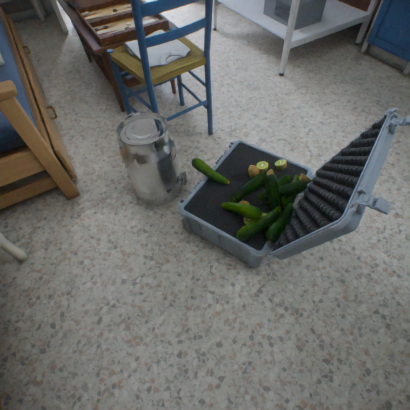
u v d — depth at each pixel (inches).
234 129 65.00
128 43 51.32
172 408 34.41
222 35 93.64
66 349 38.74
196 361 37.32
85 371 37.09
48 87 78.42
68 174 53.44
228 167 49.76
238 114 68.26
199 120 67.41
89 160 60.62
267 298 41.87
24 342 39.47
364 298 41.37
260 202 44.99
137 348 38.50
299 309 40.77
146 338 39.21
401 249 45.77
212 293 42.61
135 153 42.80
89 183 56.70
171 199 52.86
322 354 37.27
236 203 42.42
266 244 40.22
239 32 94.52
